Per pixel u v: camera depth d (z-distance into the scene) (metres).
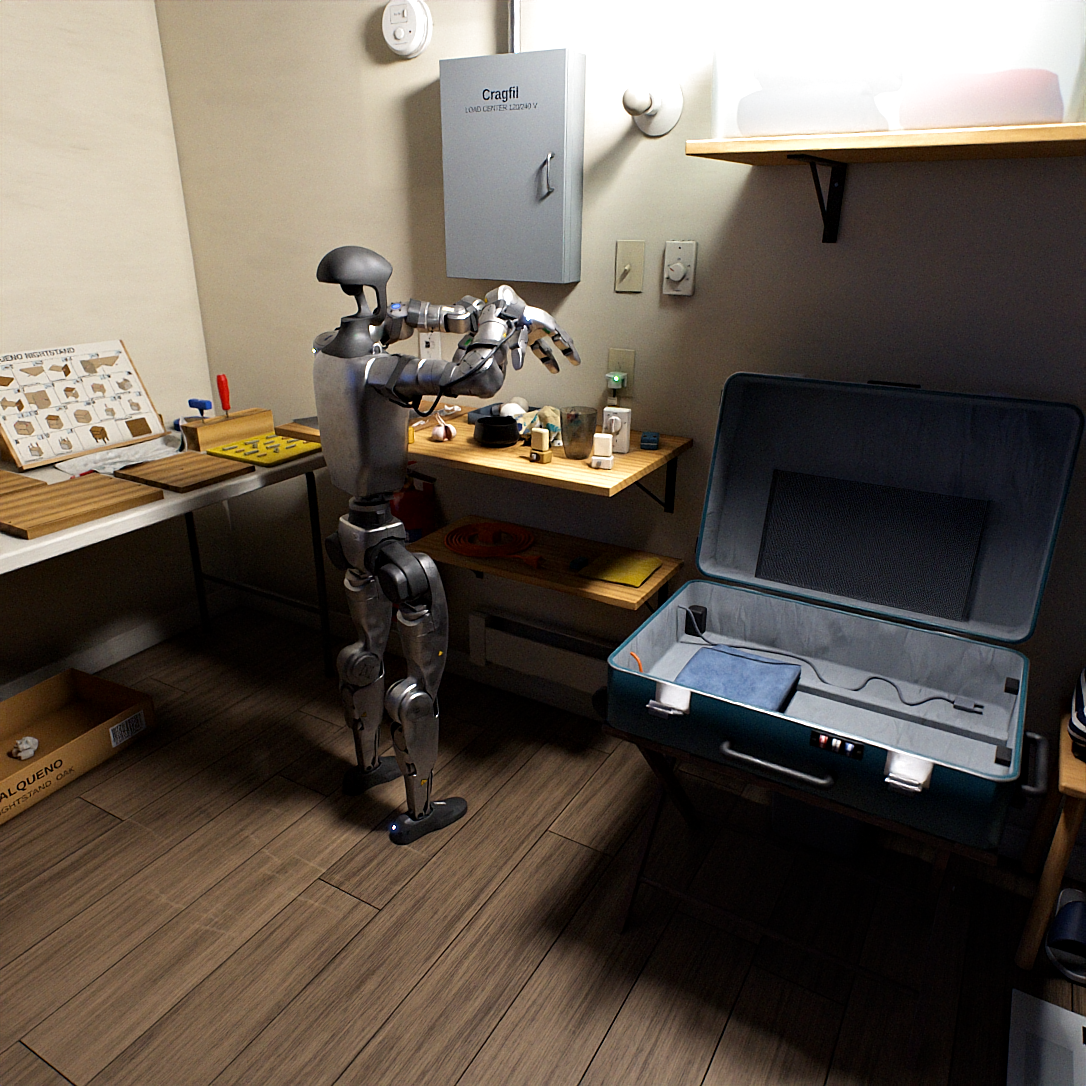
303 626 2.997
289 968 1.653
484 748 2.324
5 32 2.152
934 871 1.456
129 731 2.318
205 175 2.574
